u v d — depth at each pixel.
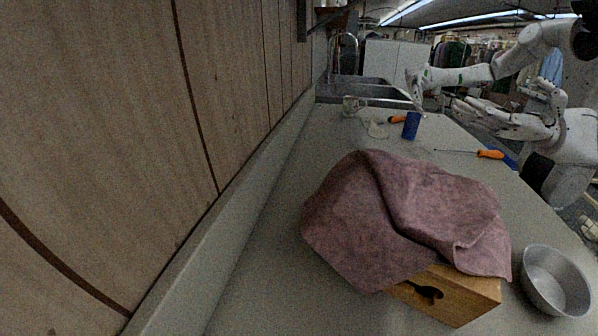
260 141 0.353
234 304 0.197
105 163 0.097
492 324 0.143
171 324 0.122
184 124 0.164
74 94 0.074
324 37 1.377
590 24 0.198
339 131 0.625
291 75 0.527
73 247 0.076
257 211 0.307
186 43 0.149
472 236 0.161
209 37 0.177
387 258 0.168
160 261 0.142
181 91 0.154
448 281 0.139
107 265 0.095
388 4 4.324
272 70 0.372
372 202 0.230
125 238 0.111
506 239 0.155
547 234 0.222
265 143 0.343
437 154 0.485
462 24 5.140
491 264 0.133
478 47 4.513
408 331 0.161
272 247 0.268
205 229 0.180
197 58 0.167
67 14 0.060
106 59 0.088
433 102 4.373
